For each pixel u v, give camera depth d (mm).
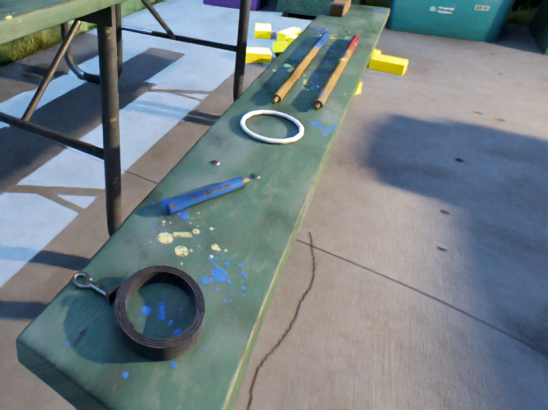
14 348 965
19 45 2566
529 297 1127
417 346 987
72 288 567
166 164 1566
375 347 976
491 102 2028
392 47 2697
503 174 1544
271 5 3665
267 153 846
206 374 473
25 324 1013
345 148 1670
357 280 1124
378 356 961
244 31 1676
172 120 1860
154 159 1595
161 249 625
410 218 1330
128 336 490
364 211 1353
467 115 1915
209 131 920
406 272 1152
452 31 2834
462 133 1779
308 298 1073
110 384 464
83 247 1215
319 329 1004
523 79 2261
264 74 1201
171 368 478
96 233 1262
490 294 1118
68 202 1384
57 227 1286
